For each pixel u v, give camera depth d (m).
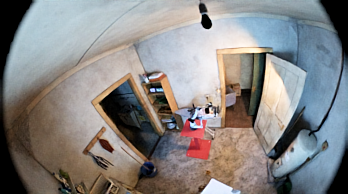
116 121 4.197
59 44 0.260
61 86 0.858
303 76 0.611
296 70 0.715
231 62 3.278
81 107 1.168
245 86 3.590
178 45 1.841
